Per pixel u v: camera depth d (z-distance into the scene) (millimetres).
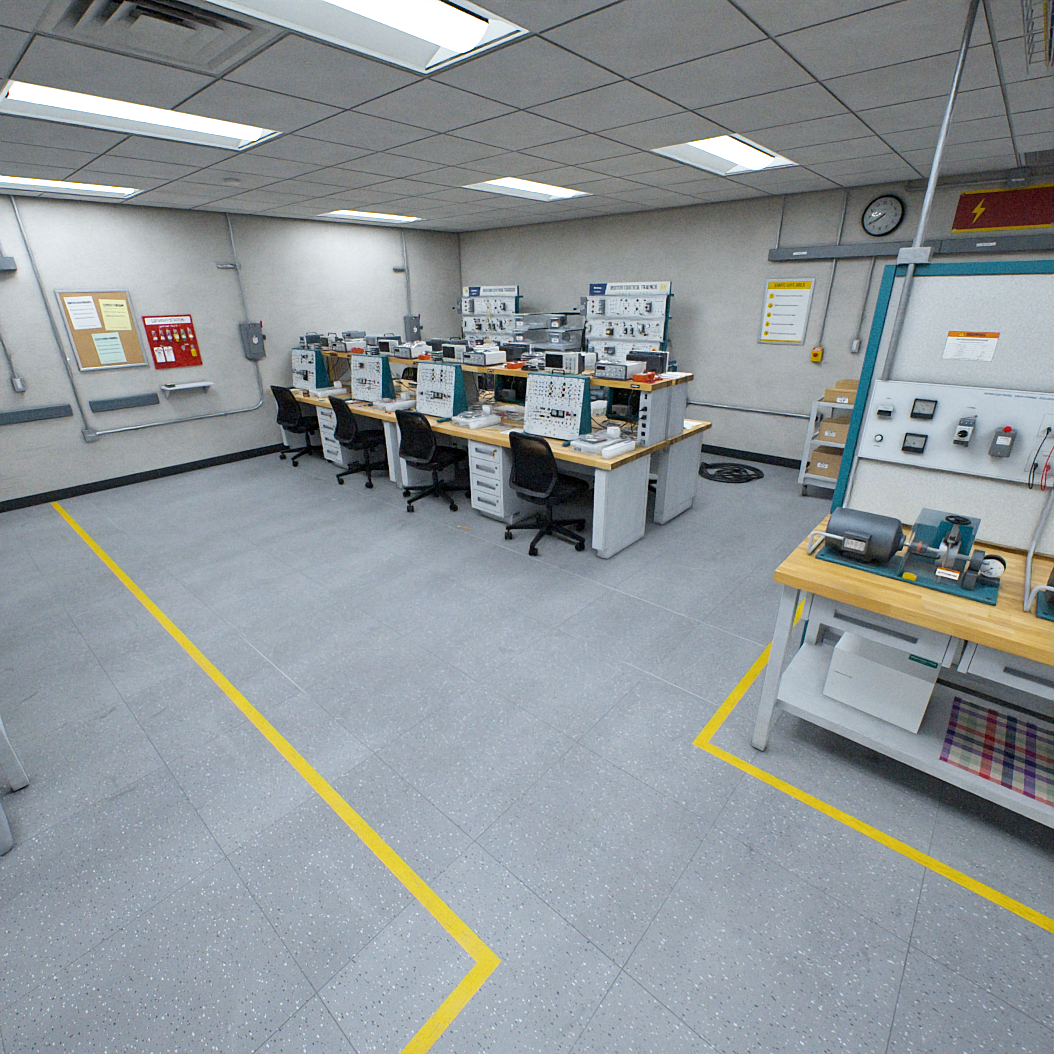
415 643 3039
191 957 1597
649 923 1670
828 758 2250
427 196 5048
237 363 6225
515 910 1712
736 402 6111
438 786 2151
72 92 2490
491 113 2752
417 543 4262
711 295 5934
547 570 3818
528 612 3319
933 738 2052
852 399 4604
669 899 1736
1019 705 2264
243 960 1589
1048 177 4043
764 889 1760
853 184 4721
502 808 2055
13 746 2367
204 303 5824
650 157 3701
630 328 6160
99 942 1636
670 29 1888
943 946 1594
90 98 2547
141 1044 1408
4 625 3258
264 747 2349
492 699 2611
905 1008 1457
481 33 1987
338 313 6976
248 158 3547
